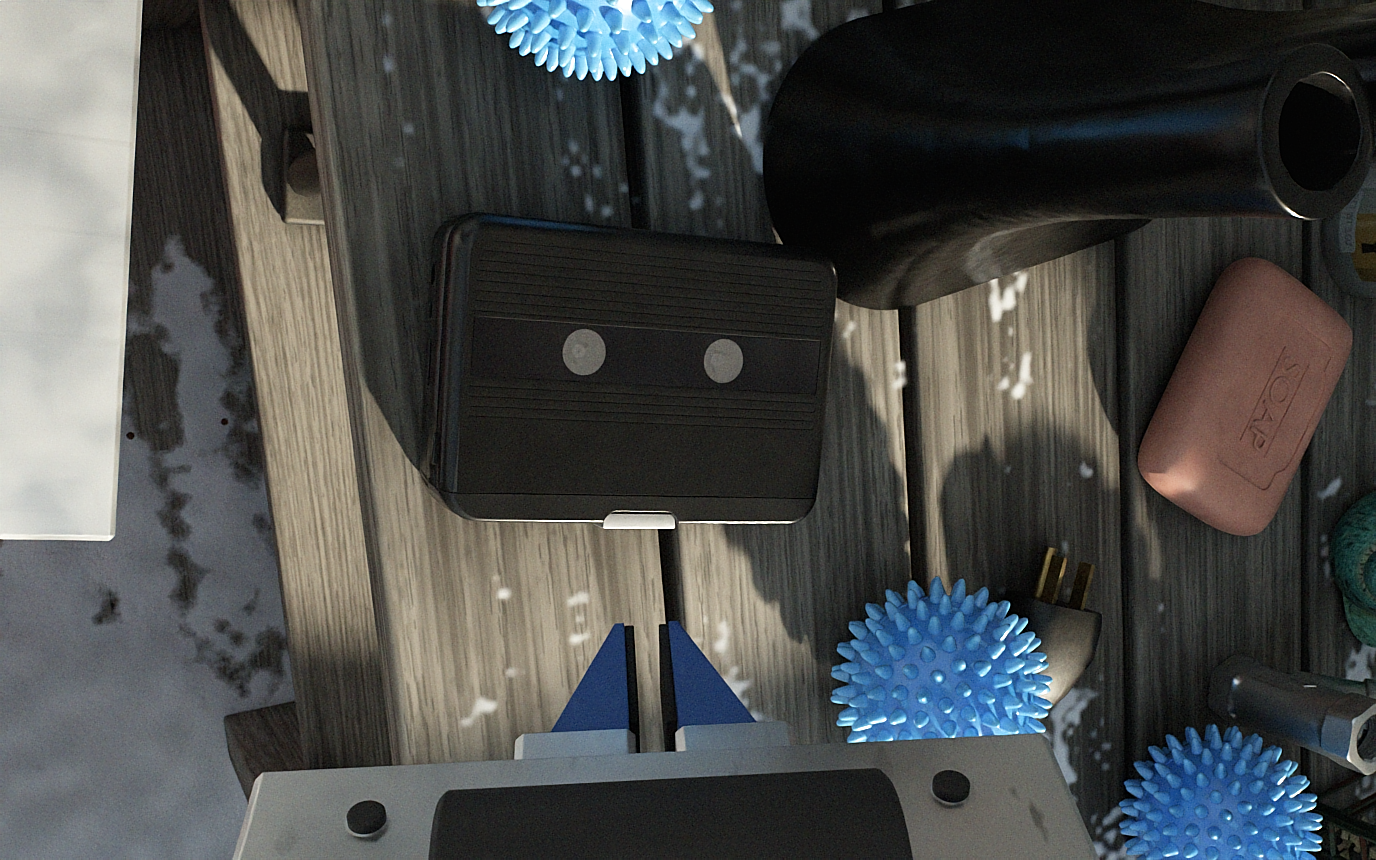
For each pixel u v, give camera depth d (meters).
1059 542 0.506
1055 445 0.499
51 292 0.379
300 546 0.946
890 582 0.477
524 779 0.229
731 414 0.406
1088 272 0.495
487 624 0.416
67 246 0.379
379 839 0.217
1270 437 0.506
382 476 0.397
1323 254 0.542
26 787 1.094
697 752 0.235
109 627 1.104
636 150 0.422
